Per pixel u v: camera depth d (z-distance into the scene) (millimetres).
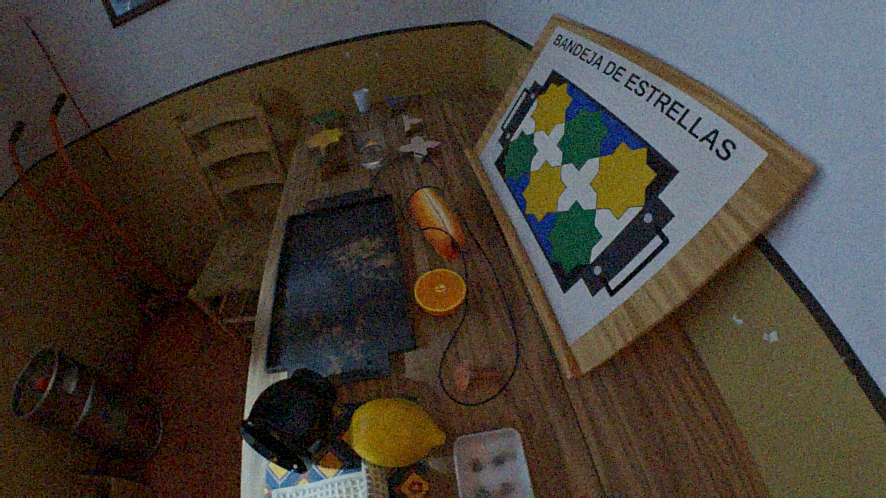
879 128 117
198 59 813
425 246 546
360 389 388
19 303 677
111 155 917
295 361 415
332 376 389
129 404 889
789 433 213
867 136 128
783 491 205
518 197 533
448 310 423
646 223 317
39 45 545
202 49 796
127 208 1096
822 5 129
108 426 756
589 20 456
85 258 1062
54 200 902
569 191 431
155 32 701
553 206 456
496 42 898
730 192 235
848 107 138
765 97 215
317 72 963
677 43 304
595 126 401
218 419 1082
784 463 212
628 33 381
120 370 1136
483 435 328
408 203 624
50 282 842
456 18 925
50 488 571
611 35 418
